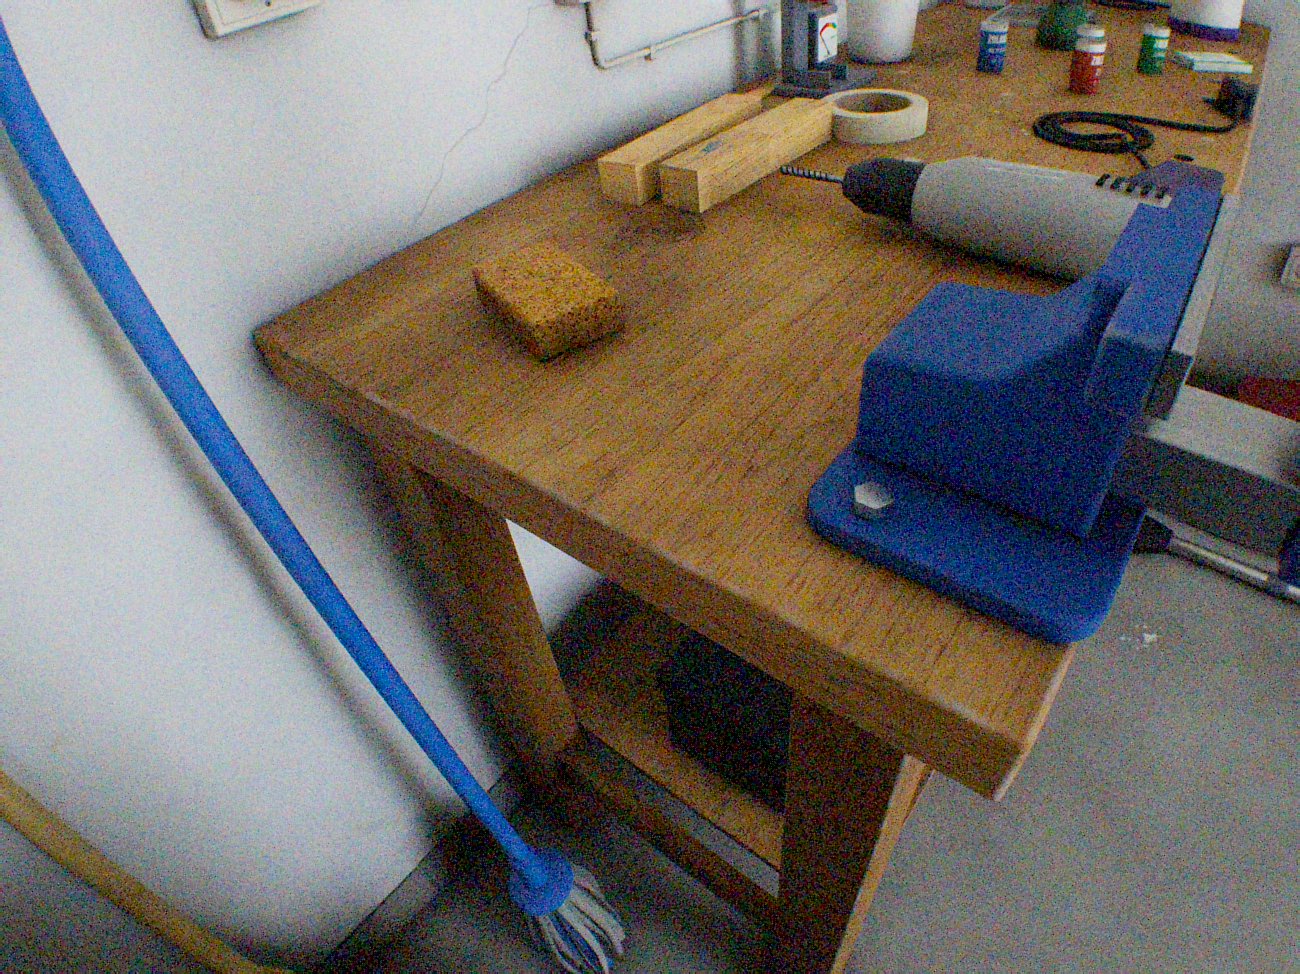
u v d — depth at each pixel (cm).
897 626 28.1
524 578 76.0
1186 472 25.3
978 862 99.4
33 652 49.2
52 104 38.3
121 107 41.6
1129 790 103.4
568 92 69.8
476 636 76.6
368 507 70.0
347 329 51.9
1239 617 122.2
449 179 63.3
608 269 54.1
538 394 42.8
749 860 104.1
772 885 101.0
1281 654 115.4
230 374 54.5
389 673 60.0
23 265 40.6
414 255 60.4
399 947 99.4
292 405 59.7
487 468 39.5
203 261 49.7
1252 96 66.4
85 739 54.6
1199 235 23.6
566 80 69.0
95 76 39.6
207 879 69.8
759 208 59.5
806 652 29.4
